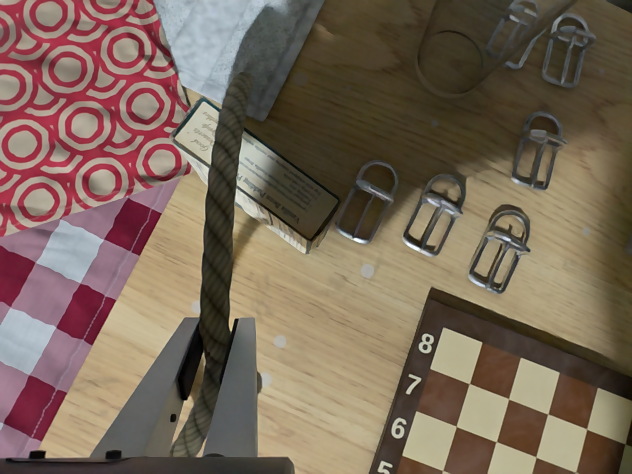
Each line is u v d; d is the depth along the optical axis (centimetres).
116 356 33.0
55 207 33.9
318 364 34.1
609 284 37.0
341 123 37.0
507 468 33.4
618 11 40.7
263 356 33.9
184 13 36.8
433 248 36.1
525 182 37.1
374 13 38.6
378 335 34.8
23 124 34.6
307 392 33.8
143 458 7.8
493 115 38.2
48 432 31.9
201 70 36.2
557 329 36.1
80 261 33.6
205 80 36.1
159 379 14.3
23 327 32.6
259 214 29.9
